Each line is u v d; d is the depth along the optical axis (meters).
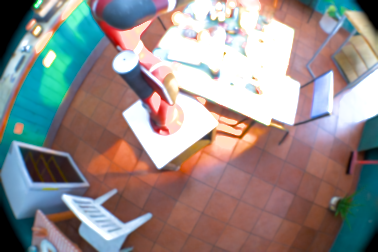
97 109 1.861
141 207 1.618
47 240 0.868
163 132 1.055
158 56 1.077
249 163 1.638
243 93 0.989
